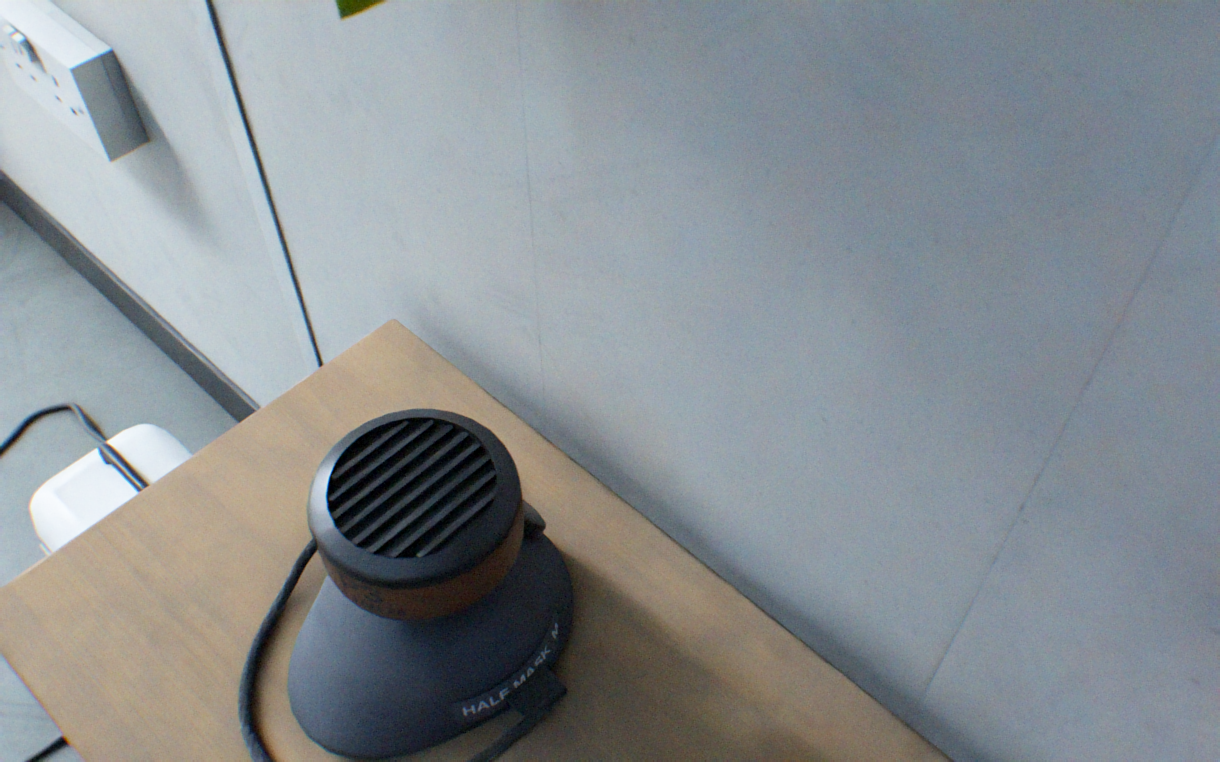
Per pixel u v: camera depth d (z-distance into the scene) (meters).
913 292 0.390
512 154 0.523
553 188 0.515
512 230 0.564
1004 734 0.513
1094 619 0.423
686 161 0.436
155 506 0.615
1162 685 0.417
